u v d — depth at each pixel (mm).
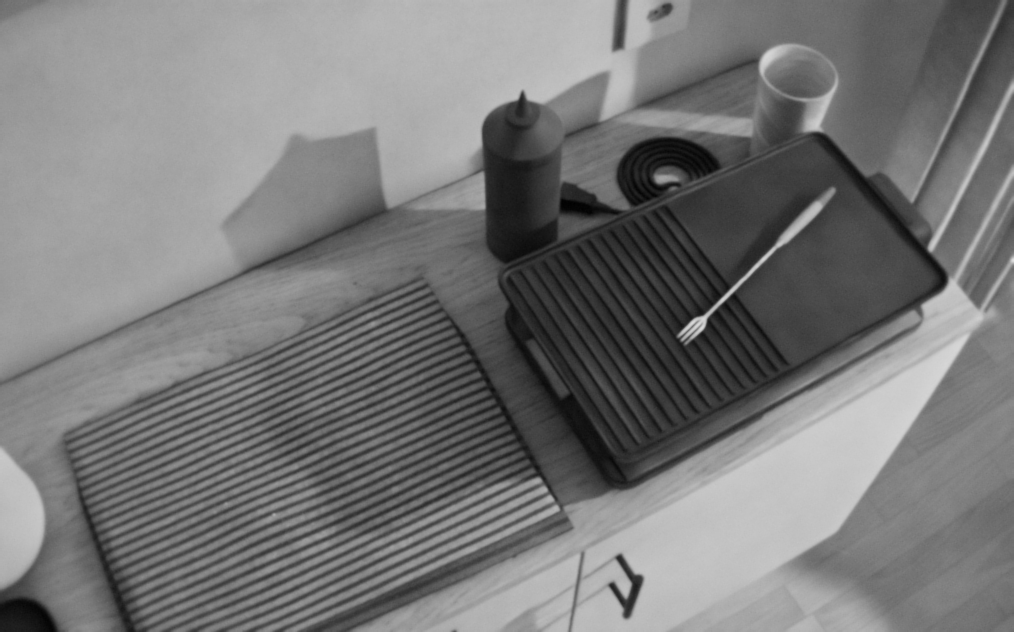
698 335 1065
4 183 939
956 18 1183
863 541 1872
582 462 1096
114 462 1081
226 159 1072
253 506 1055
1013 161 1411
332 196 1200
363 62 1064
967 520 1886
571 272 1101
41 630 987
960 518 1889
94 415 1123
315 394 1125
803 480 1323
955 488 1922
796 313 1077
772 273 1103
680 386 1032
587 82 1265
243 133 1056
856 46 1495
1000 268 1789
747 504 1268
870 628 1785
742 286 1094
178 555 1029
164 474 1076
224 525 1045
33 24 827
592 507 1070
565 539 1053
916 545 1864
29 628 988
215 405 1117
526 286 1096
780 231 1131
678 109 1346
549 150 1070
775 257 1113
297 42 999
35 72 865
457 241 1240
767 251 1117
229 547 1033
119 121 960
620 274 1103
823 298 1086
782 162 1180
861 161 1792
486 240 1241
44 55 857
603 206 1246
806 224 1136
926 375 1246
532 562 1040
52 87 888
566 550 1047
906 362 1153
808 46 1434
